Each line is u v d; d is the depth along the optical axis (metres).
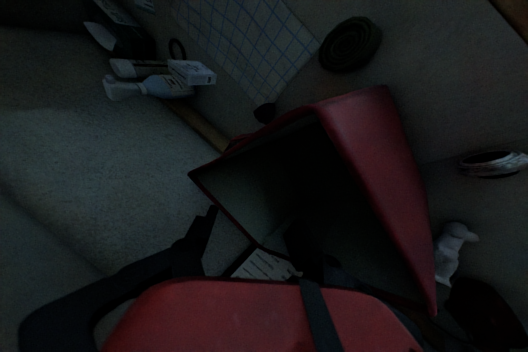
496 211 0.265
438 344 0.595
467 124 0.219
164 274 0.071
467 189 0.268
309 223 0.351
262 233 0.361
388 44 0.211
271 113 0.353
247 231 0.339
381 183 0.112
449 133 0.235
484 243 0.310
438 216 0.325
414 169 0.236
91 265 0.290
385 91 0.216
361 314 0.055
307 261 0.101
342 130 0.088
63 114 0.385
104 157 0.385
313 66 0.275
